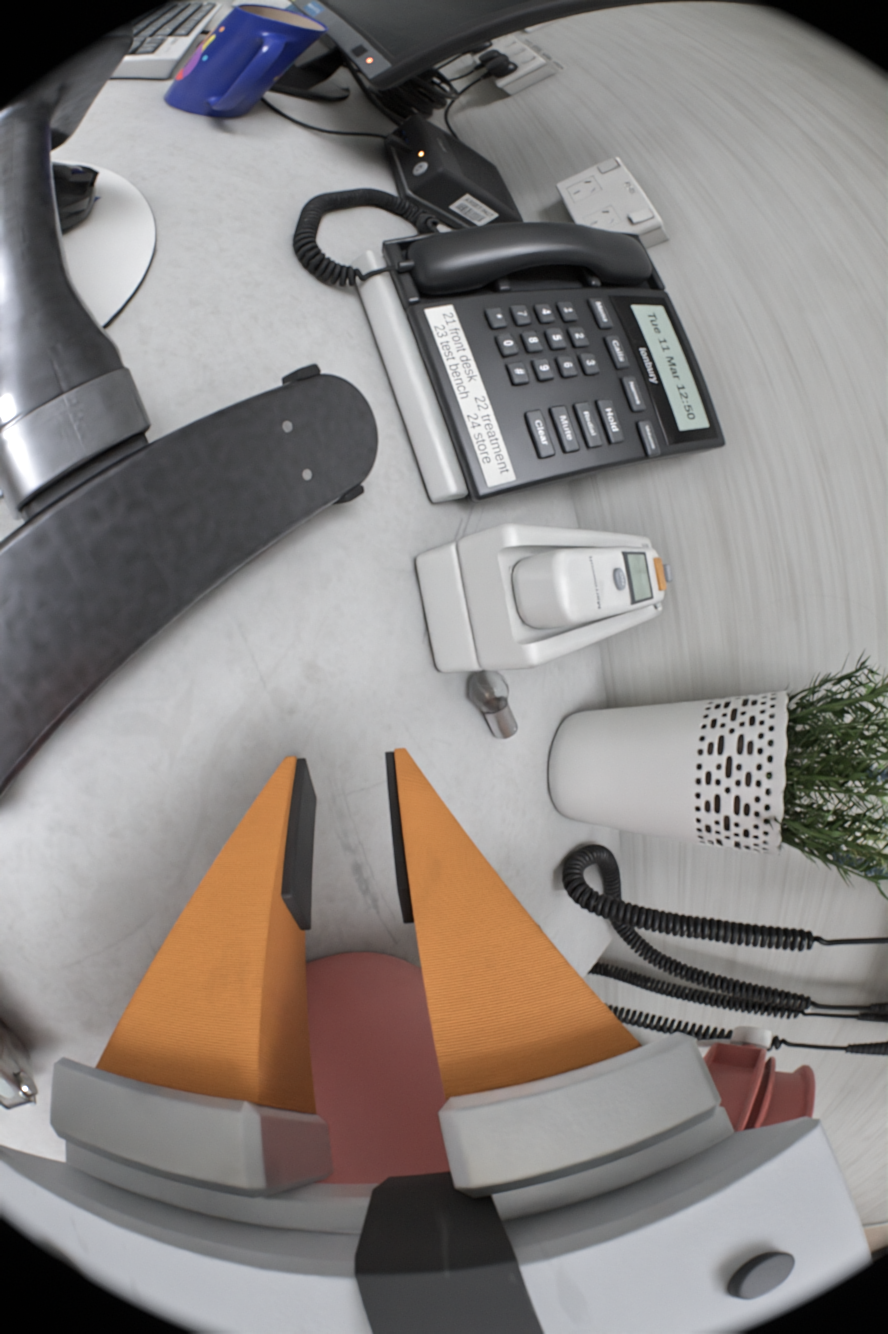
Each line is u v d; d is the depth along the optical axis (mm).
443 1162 62
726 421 274
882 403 185
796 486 252
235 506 126
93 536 89
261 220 150
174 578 113
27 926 81
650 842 389
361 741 200
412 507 233
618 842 407
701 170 187
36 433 65
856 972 243
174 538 111
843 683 255
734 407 266
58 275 51
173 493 107
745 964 328
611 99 183
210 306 140
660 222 219
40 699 81
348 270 180
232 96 74
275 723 169
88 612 92
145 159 80
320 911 173
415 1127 74
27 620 76
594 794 282
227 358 151
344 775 192
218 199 126
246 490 129
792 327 211
